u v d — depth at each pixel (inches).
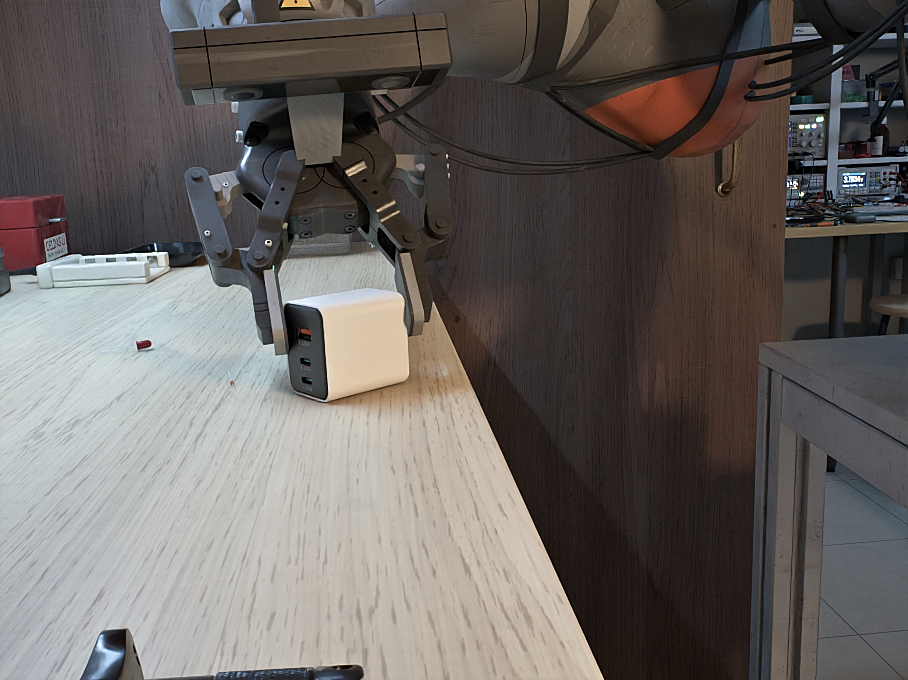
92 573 10.10
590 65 26.77
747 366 50.97
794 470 26.92
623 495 51.87
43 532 11.27
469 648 8.27
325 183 18.26
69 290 32.32
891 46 134.76
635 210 48.48
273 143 18.61
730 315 50.24
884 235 139.57
